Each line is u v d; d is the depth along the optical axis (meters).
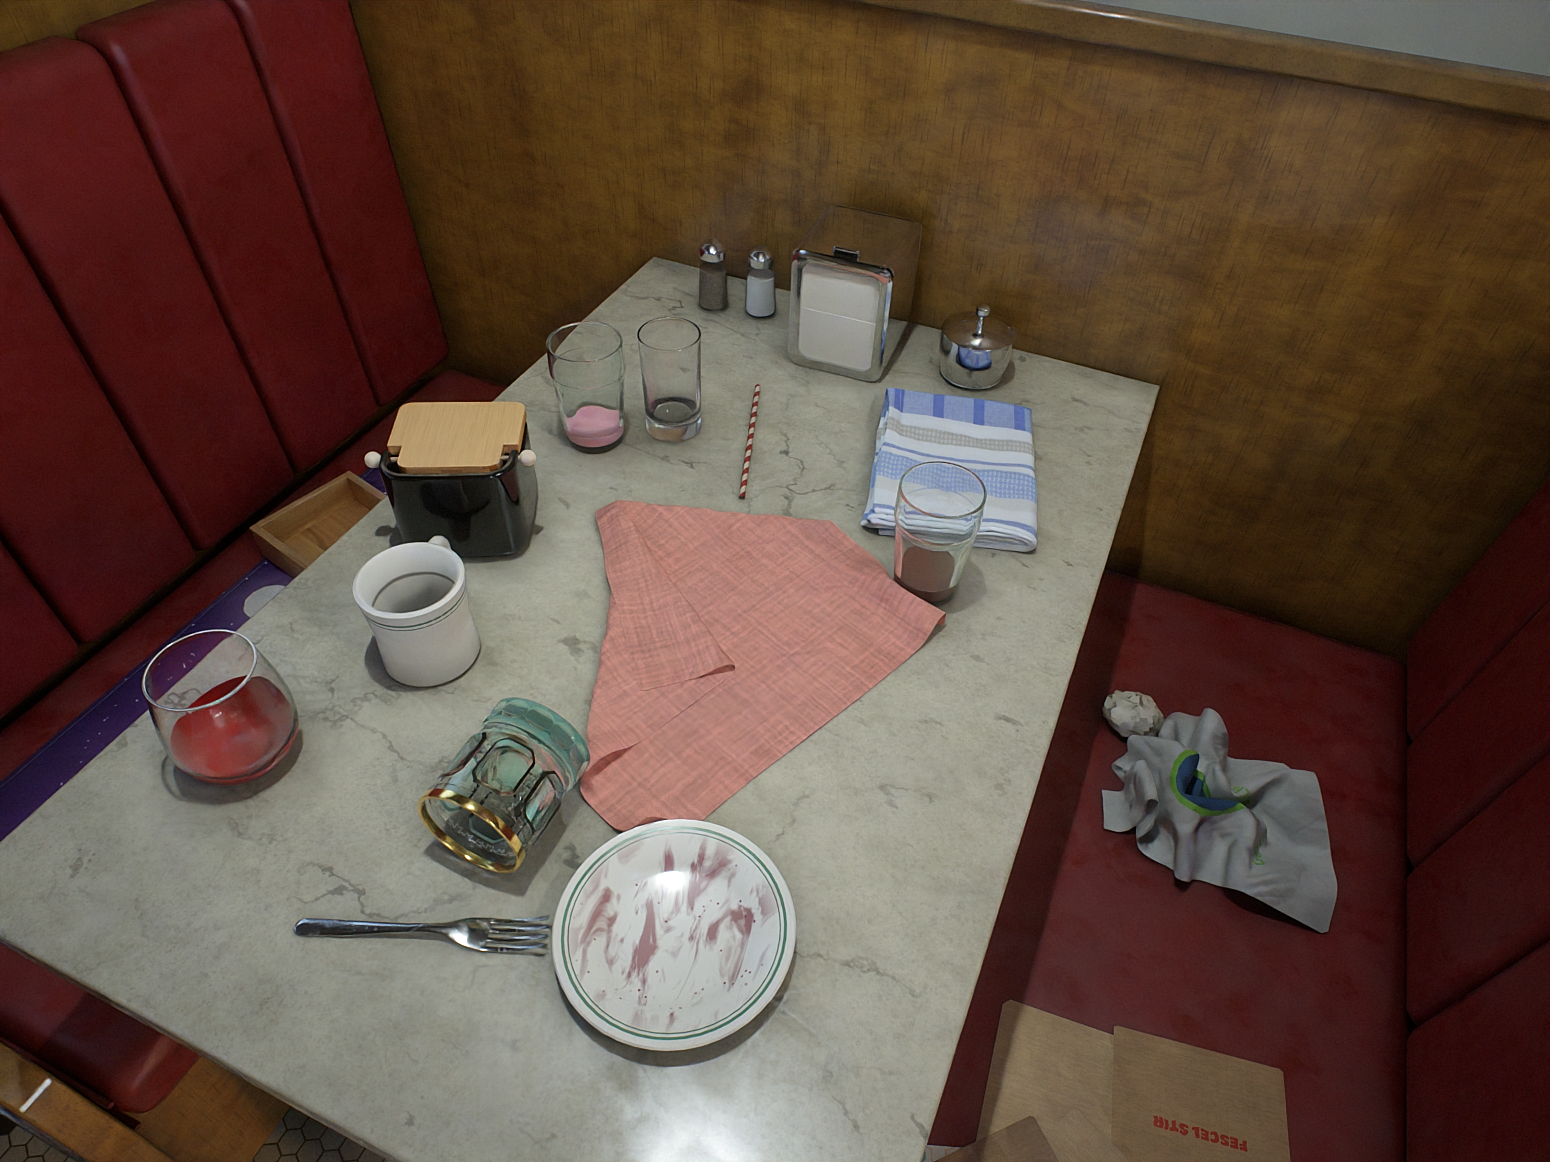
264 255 1.284
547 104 1.297
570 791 0.785
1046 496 1.053
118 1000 0.664
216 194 1.202
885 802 0.788
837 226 1.146
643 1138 0.616
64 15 1.055
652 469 1.061
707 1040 0.639
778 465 1.073
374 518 0.994
